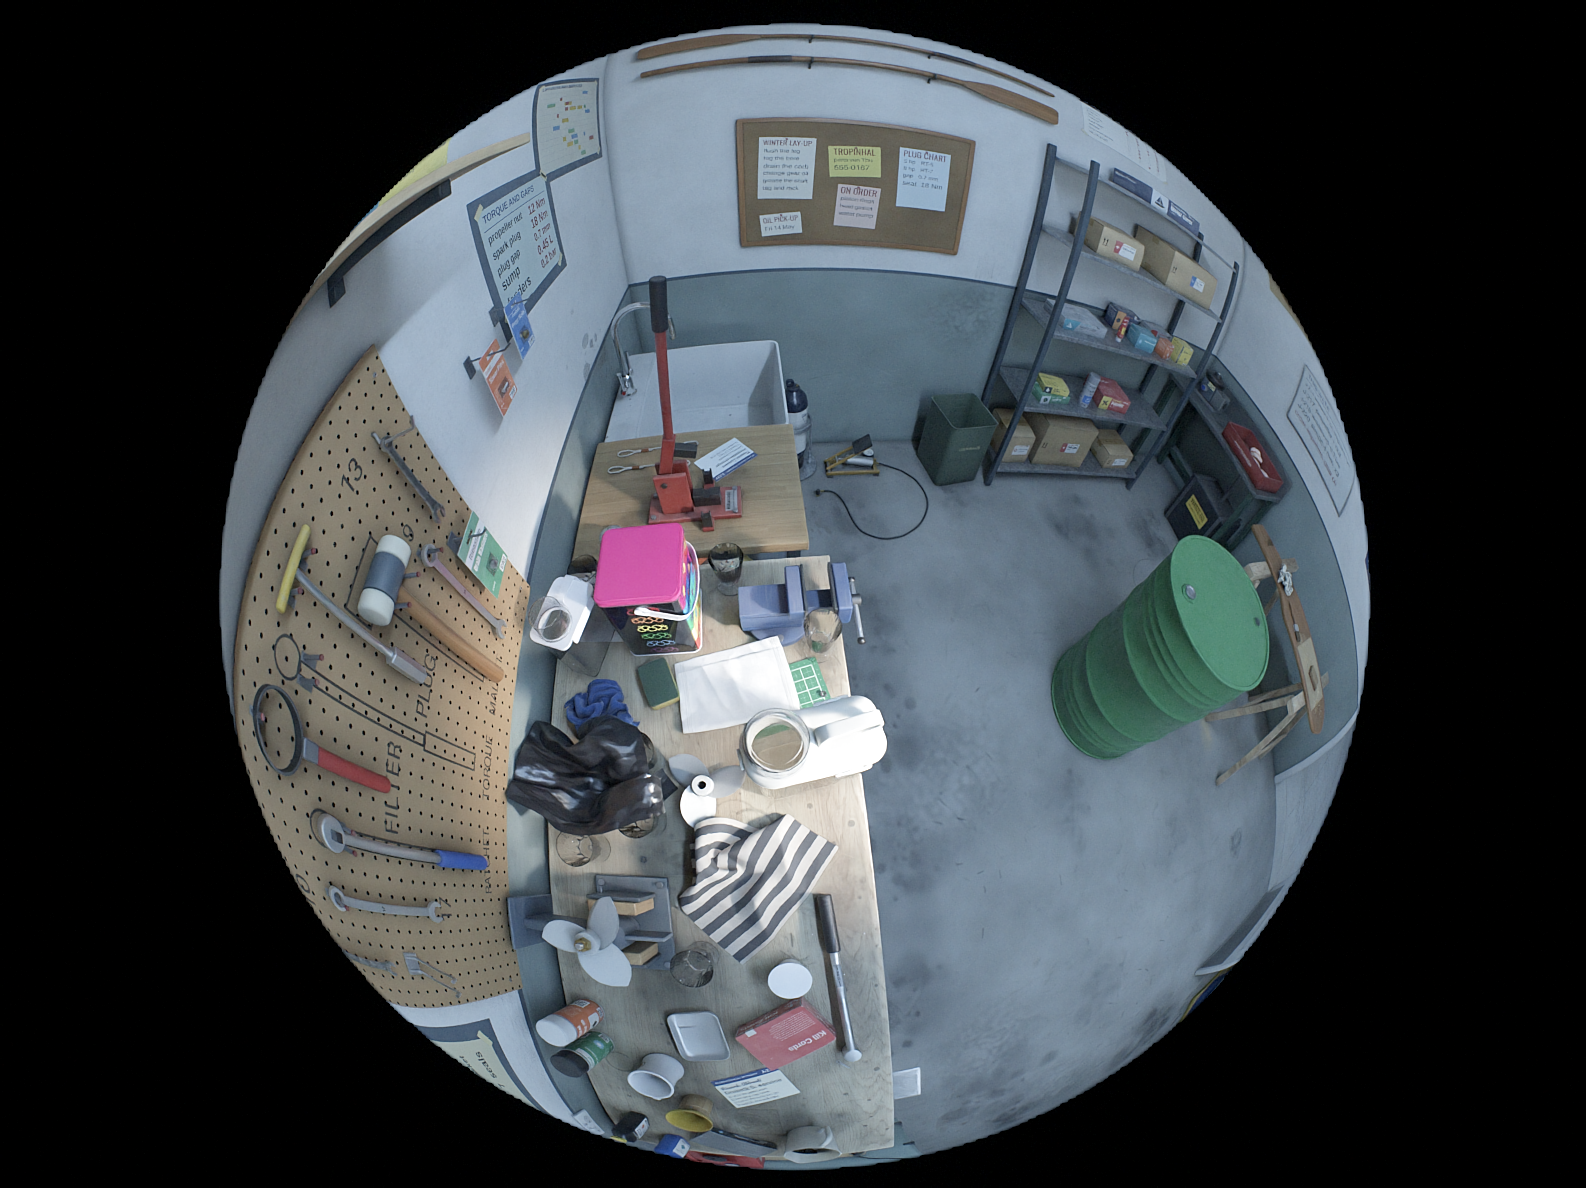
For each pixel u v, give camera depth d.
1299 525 1.417
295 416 0.234
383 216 0.105
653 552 0.849
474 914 0.467
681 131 1.030
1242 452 1.606
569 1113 0.283
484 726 0.650
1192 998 0.814
